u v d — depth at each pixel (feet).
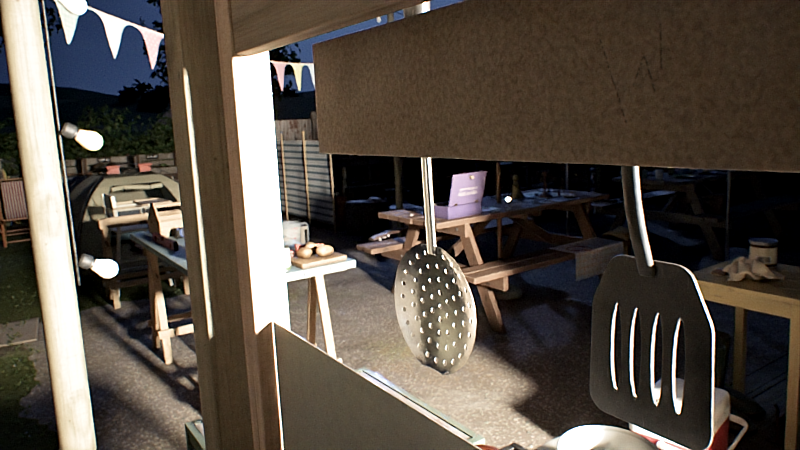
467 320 1.486
